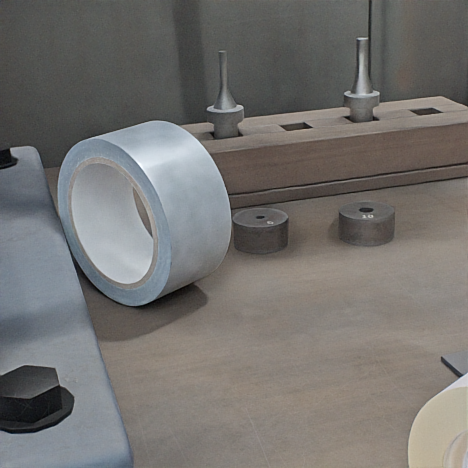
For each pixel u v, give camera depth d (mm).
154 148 523
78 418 353
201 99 868
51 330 423
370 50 901
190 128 758
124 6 817
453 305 542
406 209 699
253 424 432
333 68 895
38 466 328
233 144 707
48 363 394
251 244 627
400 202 714
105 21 817
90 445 336
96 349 408
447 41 920
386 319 528
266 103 888
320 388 460
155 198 507
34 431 344
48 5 798
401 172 747
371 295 559
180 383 470
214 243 539
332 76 898
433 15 906
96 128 848
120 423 353
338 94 906
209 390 463
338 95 907
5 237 539
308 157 716
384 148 733
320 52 885
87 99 837
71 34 812
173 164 521
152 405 452
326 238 650
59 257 506
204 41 849
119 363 492
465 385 314
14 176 652
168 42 839
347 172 731
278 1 856
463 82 942
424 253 617
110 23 819
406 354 489
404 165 743
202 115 873
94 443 337
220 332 521
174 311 549
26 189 623
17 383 352
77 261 582
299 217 692
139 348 507
